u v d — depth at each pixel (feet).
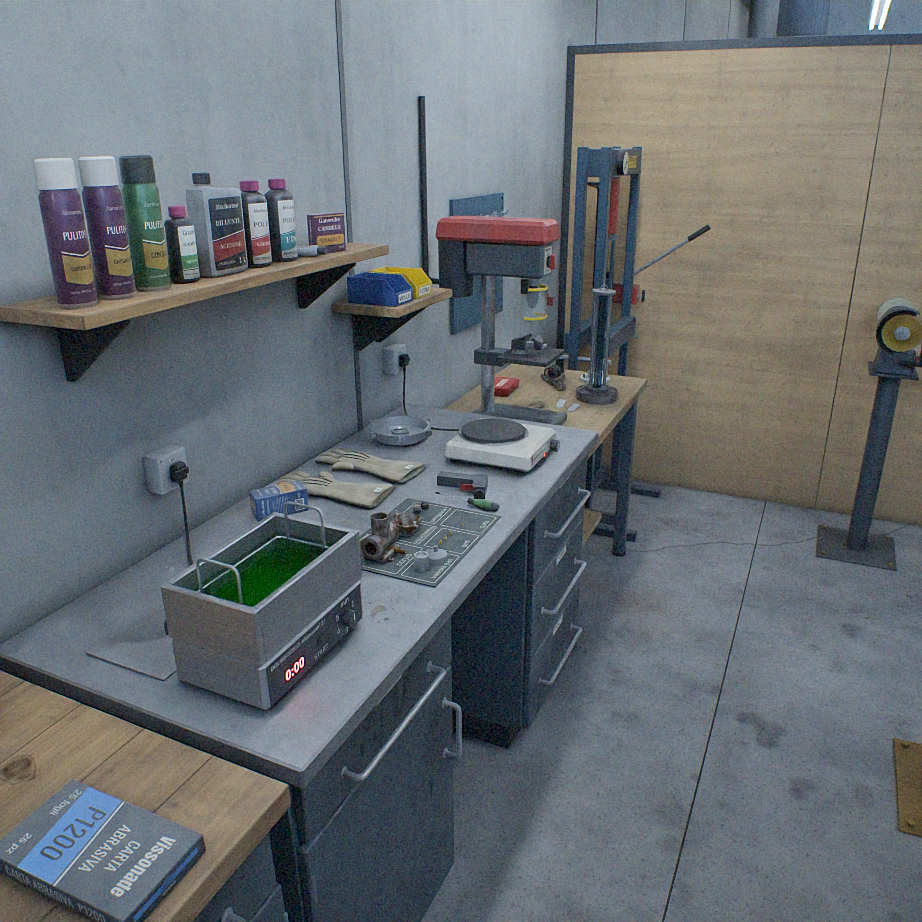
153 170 4.603
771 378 12.750
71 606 5.099
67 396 4.938
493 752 7.954
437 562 5.593
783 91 11.274
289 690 4.315
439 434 8.096
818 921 6.130
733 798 7.347
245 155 6.076
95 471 5.231
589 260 13.337
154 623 4.893
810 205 11.644
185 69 5.385
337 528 4.698
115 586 5.334
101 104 4.818
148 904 3.010
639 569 11.360
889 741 8.013
